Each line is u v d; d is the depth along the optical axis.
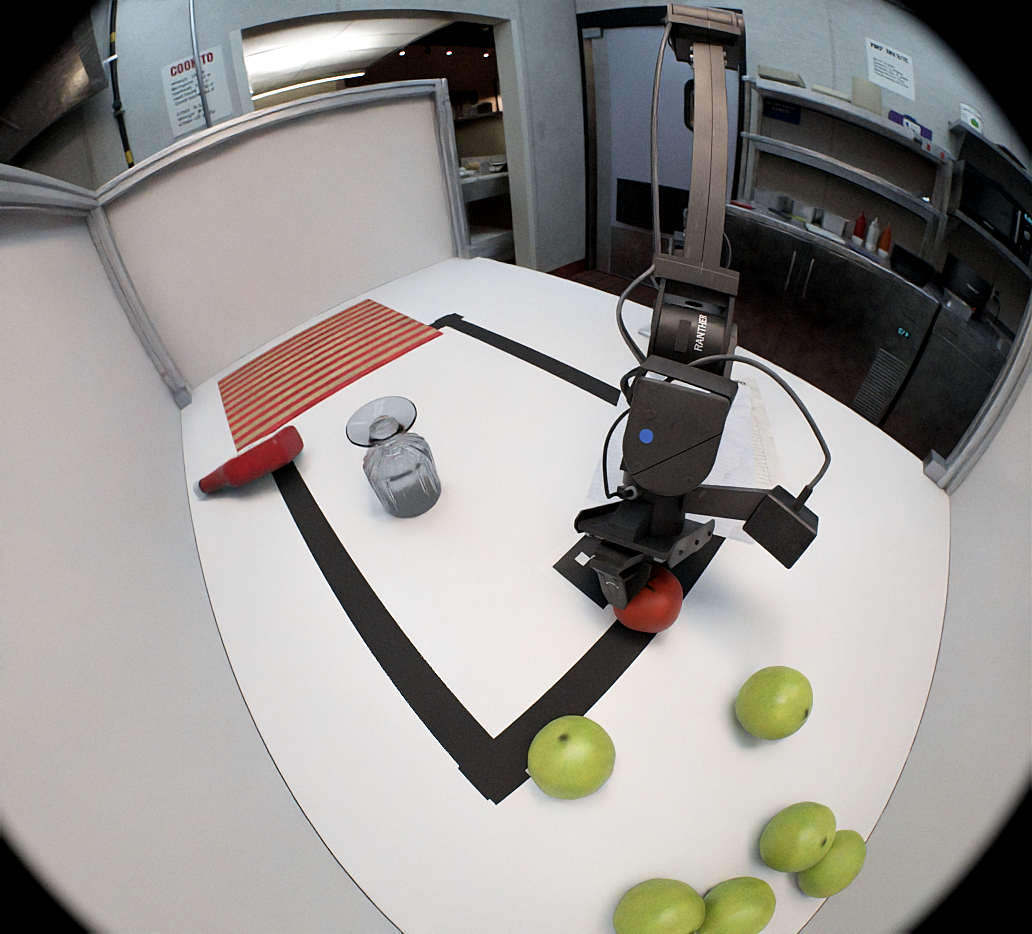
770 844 0.138
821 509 0.376
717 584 0.341
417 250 0.992
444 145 0.793
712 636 0.307
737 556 0.357
